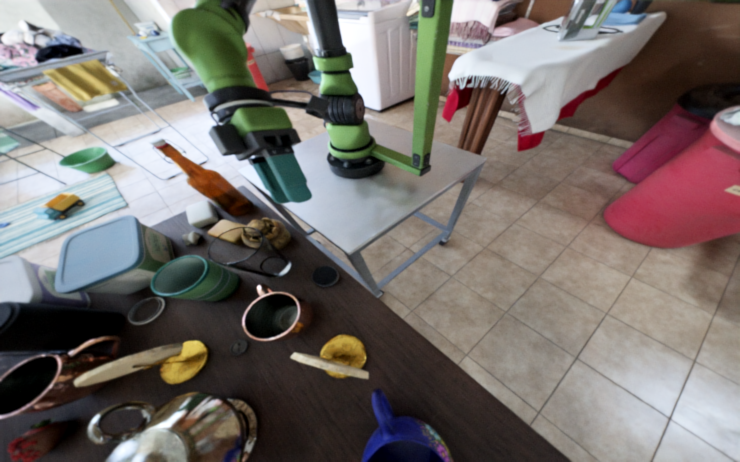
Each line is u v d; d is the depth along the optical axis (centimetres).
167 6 229.2
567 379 89.8
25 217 177.9
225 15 23.7
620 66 133.1
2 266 44.2
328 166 73.6
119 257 43.5
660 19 119.0
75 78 131.6
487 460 29.4
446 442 30.7
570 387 88.2
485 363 95.2
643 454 75.7
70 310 38.5
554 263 121.6
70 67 127.3
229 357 39.4
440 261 127.4
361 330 40.6
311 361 27.1
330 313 43.0
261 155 30.0
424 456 29.8
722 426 78.5
